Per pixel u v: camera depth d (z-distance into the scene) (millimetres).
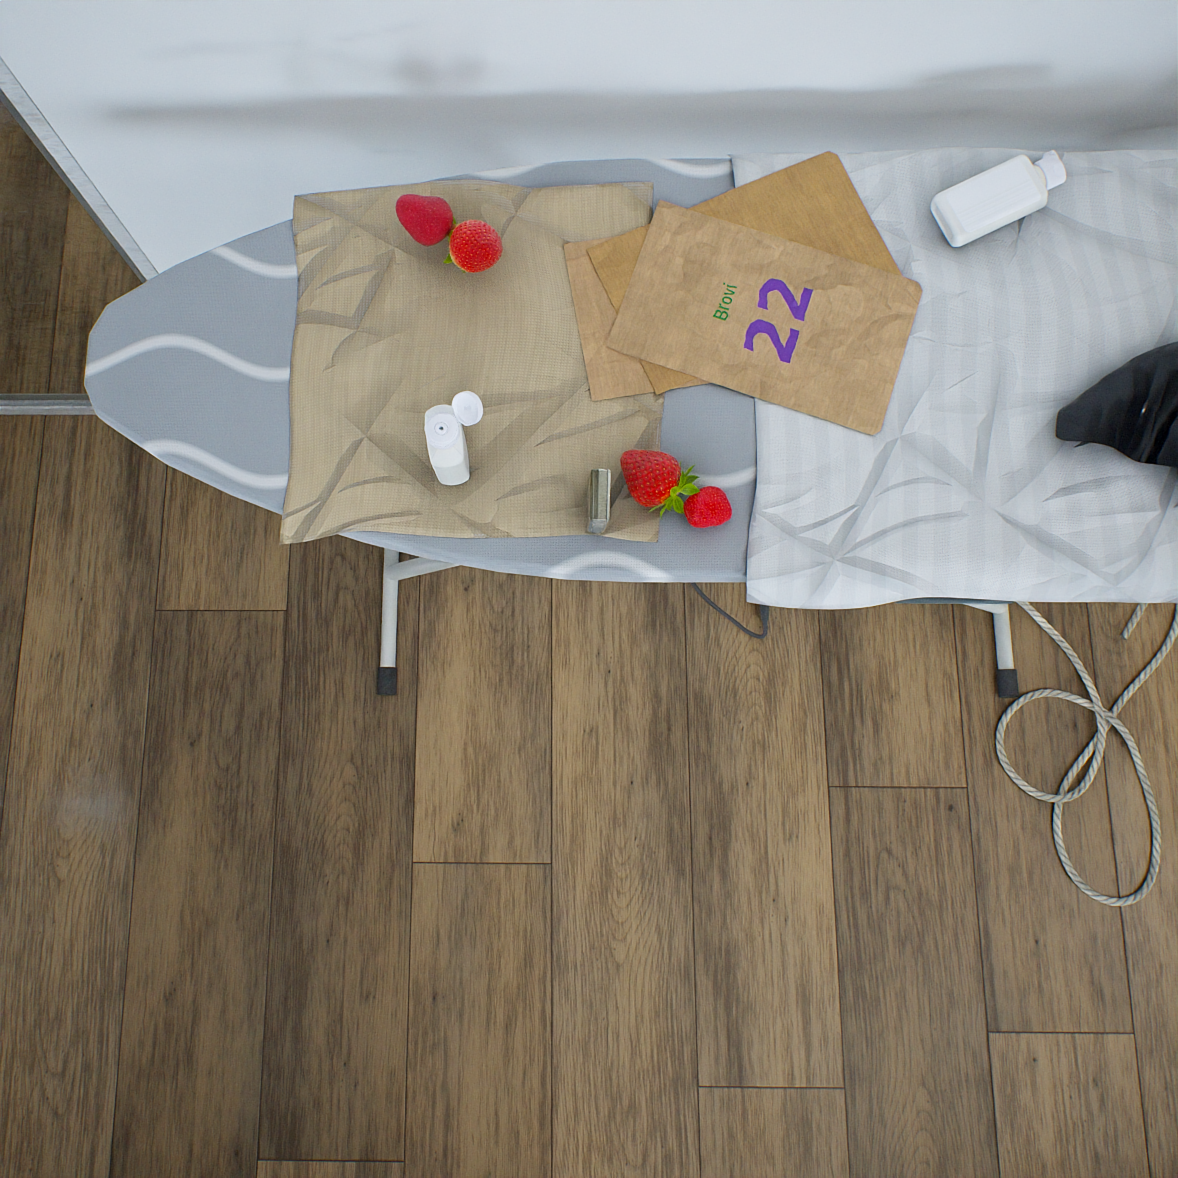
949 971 1630
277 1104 1604
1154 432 864
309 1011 1632
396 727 1723
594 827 1684
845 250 915
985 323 900
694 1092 1599
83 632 1765
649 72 937
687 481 859
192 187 1117
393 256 923
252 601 1772
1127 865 1659
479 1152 1586
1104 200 923
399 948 1650
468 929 1654
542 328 906
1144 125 1007
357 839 1686
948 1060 1603
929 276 911
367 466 882
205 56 920
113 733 1729
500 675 1739
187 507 1809
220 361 905
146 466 1826
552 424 888
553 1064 1610
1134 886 1652
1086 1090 1591
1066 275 909
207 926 1661
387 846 1683
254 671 1747
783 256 912
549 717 1723
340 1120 1598
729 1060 1607
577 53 914
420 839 1685
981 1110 1587
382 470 881
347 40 900
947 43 900
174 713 1734
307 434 889
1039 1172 1568
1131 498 865
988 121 1002
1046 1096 1590
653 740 1712
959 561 853
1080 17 869
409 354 903
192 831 1693
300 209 935
